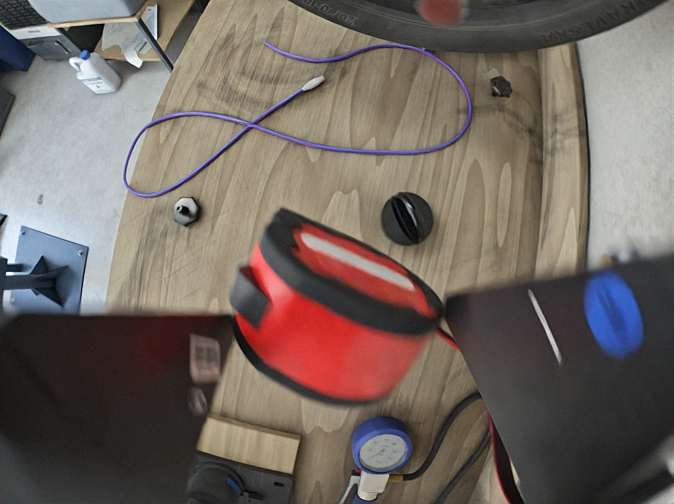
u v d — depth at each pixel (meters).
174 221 0.333
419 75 0.377
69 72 1.143
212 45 0.351
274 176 0.349
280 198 0.348
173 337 0.070
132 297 0.321
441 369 0.354
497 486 0.302
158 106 0.339
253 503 0.286
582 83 0.325
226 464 0.295
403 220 0.315
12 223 1.062
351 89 0.366
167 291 0.327
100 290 1.112
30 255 1.063
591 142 0.310
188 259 0.332
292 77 0.359
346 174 0.357
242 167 0.346
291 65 0.360
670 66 0.180
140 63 1.082
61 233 1.101
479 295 0.083
